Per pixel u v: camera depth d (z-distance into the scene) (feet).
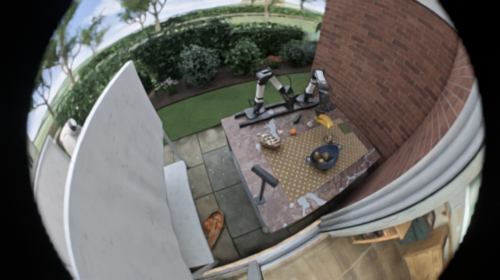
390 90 3.506
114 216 0.838
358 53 4.156
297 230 4.355
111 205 0.873
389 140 4.180
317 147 3.807
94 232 0.431
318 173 3.313
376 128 4.711
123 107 1.680
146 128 2.528
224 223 4.510
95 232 0.443
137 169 1.741
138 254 0.859
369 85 4.362
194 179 5.530
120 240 0.720
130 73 1.988
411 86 2.552
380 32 2.713
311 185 3.122
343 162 3.494
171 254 1.512
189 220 3.837
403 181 1.449
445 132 0.613
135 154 1.820
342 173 3.291
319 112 3.545
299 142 3.907
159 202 2.077
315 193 2.997
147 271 0.785
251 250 3.924
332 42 5.068
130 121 1.878
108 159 1.094
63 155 1.532
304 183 3.159
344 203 3.831
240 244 4.052
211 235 4.036
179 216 3.876
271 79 3.542
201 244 3.388
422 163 1.060
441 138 0.689
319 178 3.228
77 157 0.540
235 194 5.229
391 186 1.717
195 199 5.011
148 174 2.058
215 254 3.751
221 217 4.602
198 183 5.432
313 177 3.250
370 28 2.997
